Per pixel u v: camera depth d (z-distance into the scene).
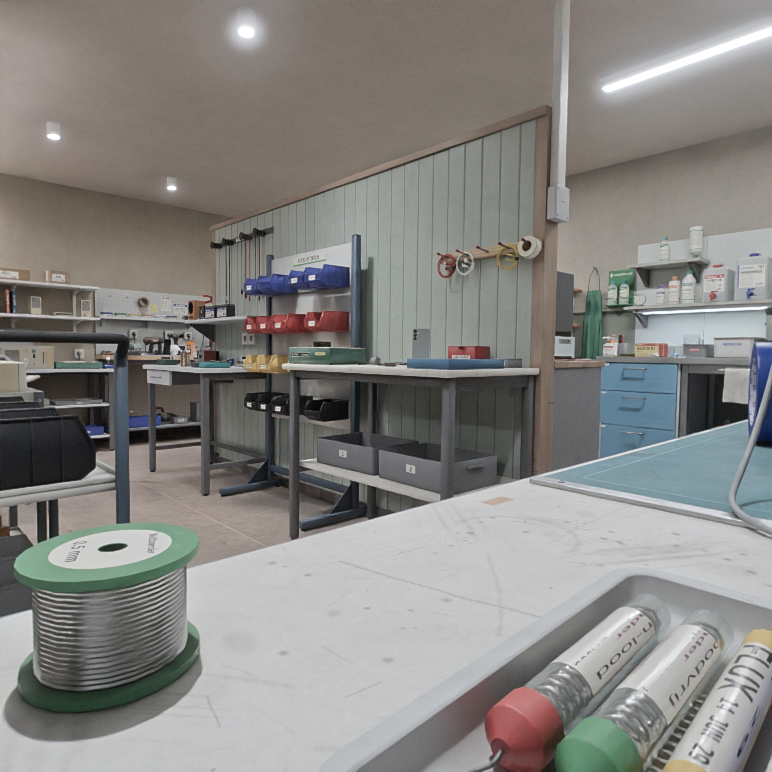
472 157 2.460
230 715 0.156
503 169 2.341
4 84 3.215
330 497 3.301
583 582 0.250
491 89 3.209
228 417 4.251
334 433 3.266
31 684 0.163
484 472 2.159
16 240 4.933
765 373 0.599
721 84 3.120
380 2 2.425
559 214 2.183
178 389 6.007
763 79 3.059
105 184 5.131
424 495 2.031
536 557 0.280
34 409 1.330
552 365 2.292
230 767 0.136
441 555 0.282
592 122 3.648
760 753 0.138
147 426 5.289
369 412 2.934
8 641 0.194
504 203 2.343
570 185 4.735
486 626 0.209
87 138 4.021
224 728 0.151
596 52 2.806
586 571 0.263
